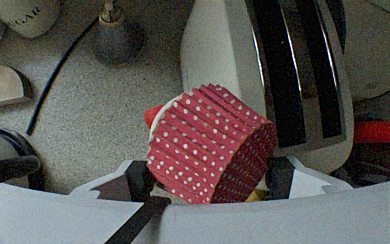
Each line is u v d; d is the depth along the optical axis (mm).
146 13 324
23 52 266
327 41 176
